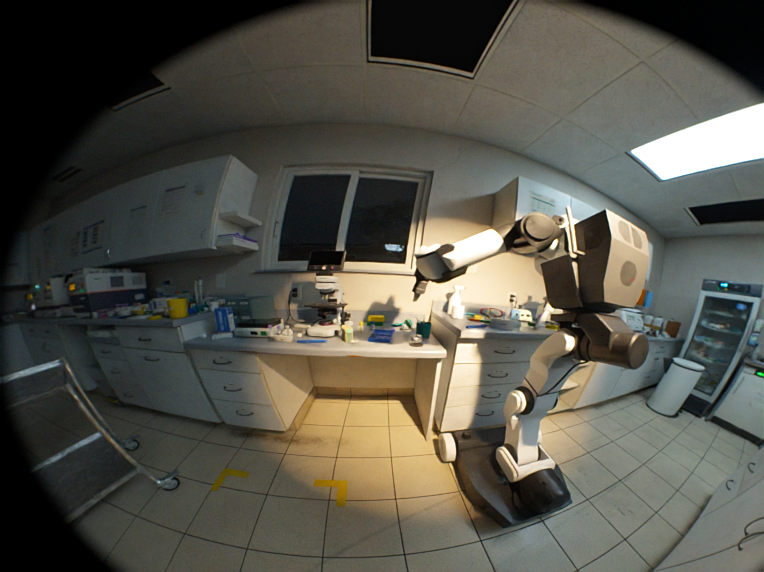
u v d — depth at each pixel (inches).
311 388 52.20
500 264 54.92
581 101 13.97
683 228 50.96
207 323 28.16
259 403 29.49
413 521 20.42
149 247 18.64
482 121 28.04
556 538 15.60
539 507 17.38
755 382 24.67
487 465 29.68
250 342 26.51
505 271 56.05
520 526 19.15
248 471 22.32
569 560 10.91
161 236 19.13
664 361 52.72
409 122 29.73
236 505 14.44
